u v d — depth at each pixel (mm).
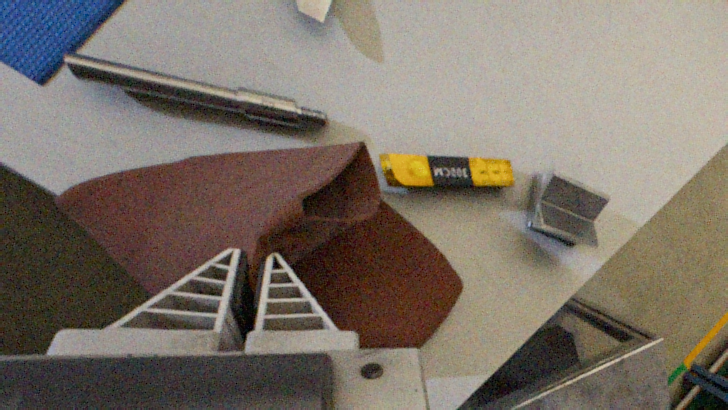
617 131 348
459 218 298
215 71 201
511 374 918
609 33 311
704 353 1764
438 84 258
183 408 72
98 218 193
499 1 261
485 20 260
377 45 234
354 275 266
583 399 651
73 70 168
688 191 1334
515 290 348
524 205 324
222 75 203
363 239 263
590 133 334
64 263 615
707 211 1427
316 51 220
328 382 94
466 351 343
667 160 393
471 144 283
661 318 1500
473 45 262
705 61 375
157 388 72
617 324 808
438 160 257
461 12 251
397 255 278
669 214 1323
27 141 177
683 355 1675
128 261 200
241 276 130
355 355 115
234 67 204
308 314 131
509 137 297
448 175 264
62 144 183
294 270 246
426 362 325
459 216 297
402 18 236
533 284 357
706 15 357
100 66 172
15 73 169
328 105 231
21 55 168
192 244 173
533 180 320
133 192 195
